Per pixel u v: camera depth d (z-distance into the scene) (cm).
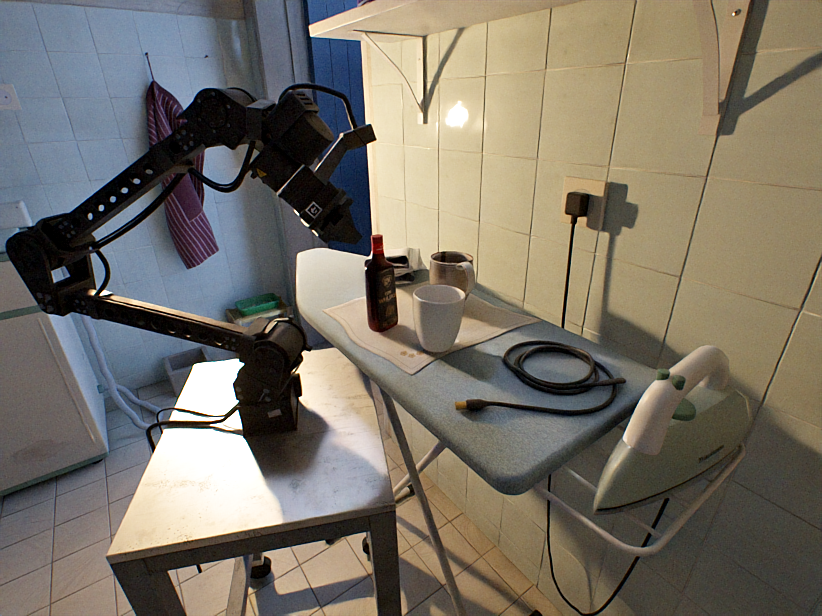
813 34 47.4
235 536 56.8
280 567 126.3
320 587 120.8
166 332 70.0
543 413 57.6
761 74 52.0
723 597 74.5
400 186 121.8
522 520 116.9
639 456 44.7
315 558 128.8
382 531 62.5
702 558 75.8
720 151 57.6
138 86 170.6
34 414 144.8
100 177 173.4
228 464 67.5
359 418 77.4
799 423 58.4
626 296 74.6
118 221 182.0
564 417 56.8
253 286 227.2
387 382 65.4
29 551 131.5
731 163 56.9
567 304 85.4
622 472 44.3
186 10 171.9
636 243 70.6
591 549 98.1
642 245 69.8
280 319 72.3
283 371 68.8
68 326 164.9
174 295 205.4
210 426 75.7
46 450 150.6
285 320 72.2
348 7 192.1
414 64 103.1
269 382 68.9
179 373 199.2
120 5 159.9
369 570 125.2
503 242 95.2
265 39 178.9
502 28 80.3
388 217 131.5
